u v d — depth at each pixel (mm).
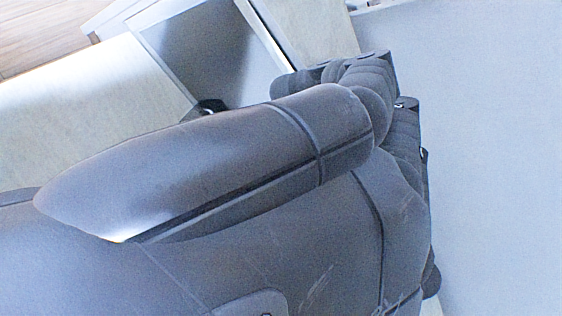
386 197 83
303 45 347
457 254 456
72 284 58
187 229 68
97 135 253
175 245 67
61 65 239
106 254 62
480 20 308
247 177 71
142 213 65
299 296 74
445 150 394
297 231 75
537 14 279
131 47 262
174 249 67
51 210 63
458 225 432
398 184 87
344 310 82
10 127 226
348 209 79
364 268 81
